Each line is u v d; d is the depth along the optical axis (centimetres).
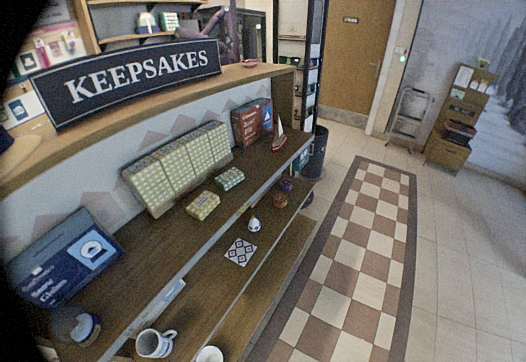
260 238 81.6
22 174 16.3
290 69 74.7
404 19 178.4
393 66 215.6
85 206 34.4
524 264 120.7
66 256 26.3
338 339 91.0
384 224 155.2
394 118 242.4
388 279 118.5
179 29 119.9
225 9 146.0
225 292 62.9
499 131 190.8
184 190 54.4
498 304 98.7
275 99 90.6
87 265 30.7
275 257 112.0
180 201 53.5
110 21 117.8
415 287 113.6
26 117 88.0
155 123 45.5
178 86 46.1
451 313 98.6
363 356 84.1
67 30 91.7
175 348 46.8
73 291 28.1
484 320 92.2
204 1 169.5
